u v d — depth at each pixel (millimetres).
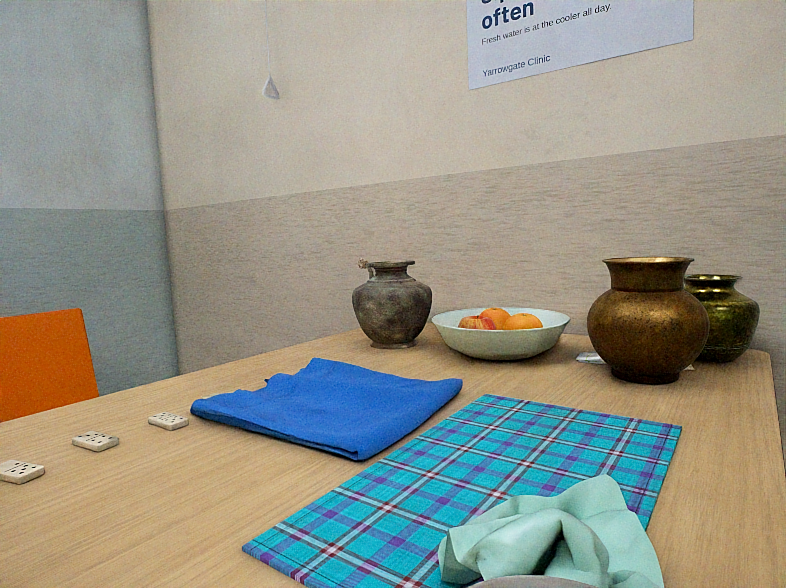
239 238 1588
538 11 952
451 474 413
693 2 802
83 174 1610
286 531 340
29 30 1469
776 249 777
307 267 1417
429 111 1123
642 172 880
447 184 1117
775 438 459
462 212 1103
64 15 1543
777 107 755
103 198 1664
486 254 1080
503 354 757
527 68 978
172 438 523
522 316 804
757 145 776
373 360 825
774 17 744
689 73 819
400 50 1149
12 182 1453
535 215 1005
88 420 586
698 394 591
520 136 1004
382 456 461
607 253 931
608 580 248
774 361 796
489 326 807
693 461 423
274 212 1474
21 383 873
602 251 936
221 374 774
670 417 524
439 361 801
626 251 911
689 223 845
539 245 1008
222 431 537
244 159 1528
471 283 1110
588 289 960
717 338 696
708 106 809
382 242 1246
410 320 878
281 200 1449
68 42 1556
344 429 505
